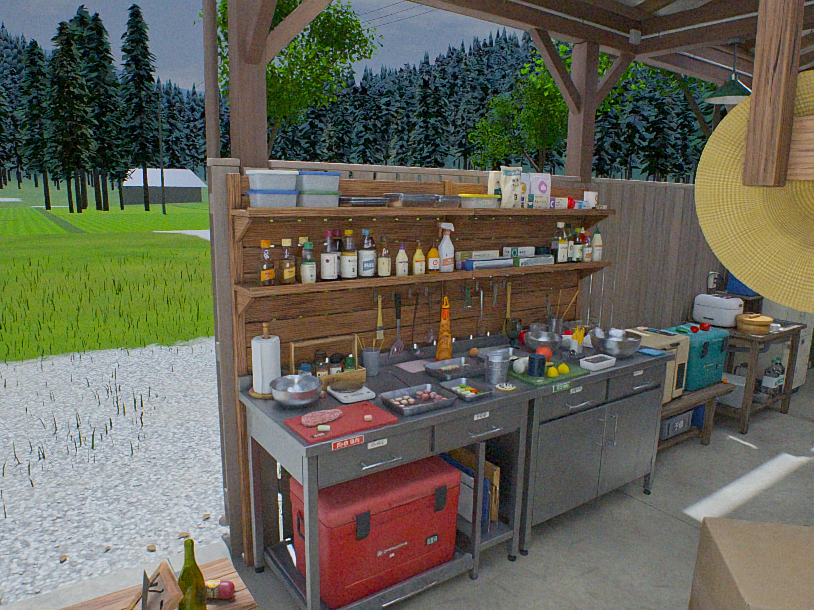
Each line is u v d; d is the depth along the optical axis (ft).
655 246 13.378
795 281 2.939
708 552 6.602
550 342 9.719
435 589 8.051
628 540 9.269
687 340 11.897
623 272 12.814
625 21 11.600
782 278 2.987
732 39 10.365
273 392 7.138
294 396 7.036
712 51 13.622
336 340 8.230
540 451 8.618
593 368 9.046
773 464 11.990
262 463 8.490
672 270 13.976
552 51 10.669
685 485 11.099
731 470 11.725
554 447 8.799
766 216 2.990
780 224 2.981
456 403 7.557
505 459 8.976
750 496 10.661
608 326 12.828
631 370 9.484
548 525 9.703
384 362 9.161
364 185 8.512
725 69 14.085
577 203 10.524
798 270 2.916
